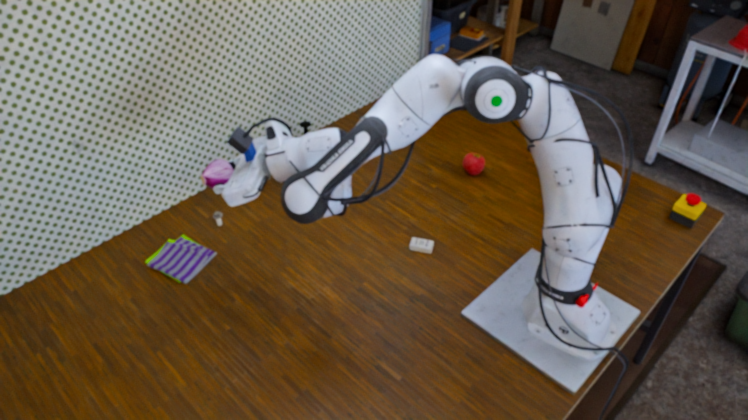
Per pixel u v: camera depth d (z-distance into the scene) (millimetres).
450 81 1063
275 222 1680
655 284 1491
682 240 1614
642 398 2085
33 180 1392
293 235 1638
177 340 1365
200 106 1644
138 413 1222
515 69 4005
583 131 1097
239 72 1686
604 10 3876
